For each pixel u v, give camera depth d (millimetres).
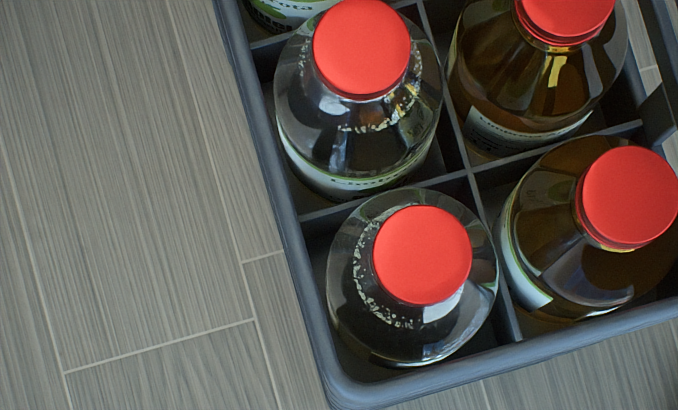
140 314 1620
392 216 793
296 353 1617
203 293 1623
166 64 1649
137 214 1631
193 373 1614
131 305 1621
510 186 1057
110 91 1645
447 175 956
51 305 1621
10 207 1631
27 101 1644
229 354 1616
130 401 1610
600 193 797
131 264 1626
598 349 1619
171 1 1656
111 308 1621
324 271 1050
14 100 1644
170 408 1610
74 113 1642
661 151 964
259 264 1626
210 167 1637
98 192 1634
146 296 1622
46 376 1613
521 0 807
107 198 1633
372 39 802
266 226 1631
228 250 1628
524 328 1046
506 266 959
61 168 1636
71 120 1642
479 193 956
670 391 1614
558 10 807
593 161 801
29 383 1612
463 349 1045
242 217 1632
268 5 964
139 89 1646
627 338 1620
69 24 1653
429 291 788
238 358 1616
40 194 1633
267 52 983
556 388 1614
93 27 1652
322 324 774
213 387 1612
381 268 790
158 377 1613
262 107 786
